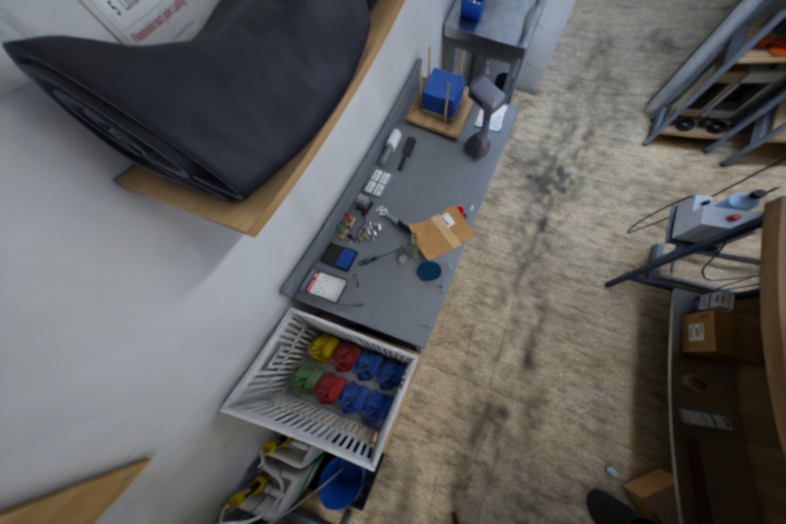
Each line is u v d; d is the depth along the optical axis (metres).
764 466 1.417
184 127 0.361
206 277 0.626
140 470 0.687
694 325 1.585
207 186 0.430
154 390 0.635
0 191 0.395
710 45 2.220
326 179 0.905
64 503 0.593
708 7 2.994
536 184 2.302
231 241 0.649
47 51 0.324
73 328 0.484
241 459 1.084
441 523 1.425
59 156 0.417
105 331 0.516
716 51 2.189
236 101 0.402
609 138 2.496
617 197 2.270
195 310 0.633
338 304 0.919
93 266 0.471
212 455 0.912
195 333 0.657
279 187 0.473
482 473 1.507
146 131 0.347
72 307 0.473
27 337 0.455
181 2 0.483
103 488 0.637
